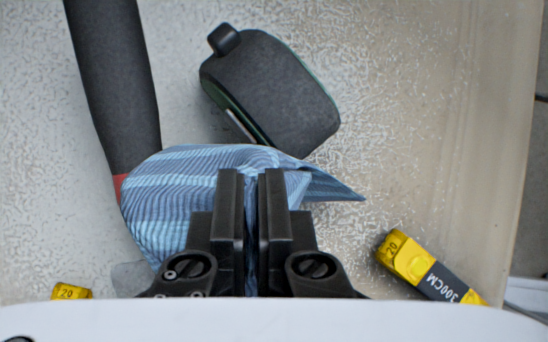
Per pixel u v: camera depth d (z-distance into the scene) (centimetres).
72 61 27.1
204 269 10.4
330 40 26.0
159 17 26.0
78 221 30.3
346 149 28.0
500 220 28.6
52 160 29.1
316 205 29.2
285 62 20.4
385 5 25.0
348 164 28.3
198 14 25.9
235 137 28.1
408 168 28.1
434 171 28.0
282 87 20.8
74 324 6.8
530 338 6.1
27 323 7.0
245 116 21.7
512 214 28.4
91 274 31.4
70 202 29.9
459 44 25.3
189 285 9.7
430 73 26.1
